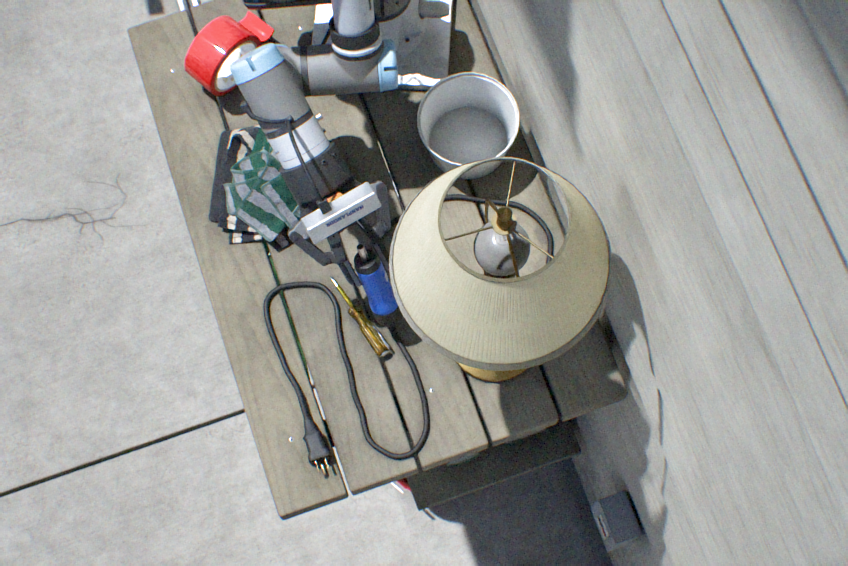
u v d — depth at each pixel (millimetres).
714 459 1410
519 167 1797
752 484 1324
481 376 1702
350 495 2530
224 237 1779
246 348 1732
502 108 1784
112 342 2635
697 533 1614
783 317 1054
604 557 2480
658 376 1544
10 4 2875
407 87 1829
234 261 1769
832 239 911
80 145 2767
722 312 1206
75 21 2857
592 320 1399
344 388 1712
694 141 1121
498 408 1698
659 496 1800
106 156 2758
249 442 2567
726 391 1286
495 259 1359
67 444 2576
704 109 1081
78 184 2740
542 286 1301
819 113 852
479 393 1705
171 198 2724
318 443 1669
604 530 2044
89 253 2694
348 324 1738
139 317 2649
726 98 1007
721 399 1305
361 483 1674
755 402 1193
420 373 1715
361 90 1616
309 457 1661
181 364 2618
